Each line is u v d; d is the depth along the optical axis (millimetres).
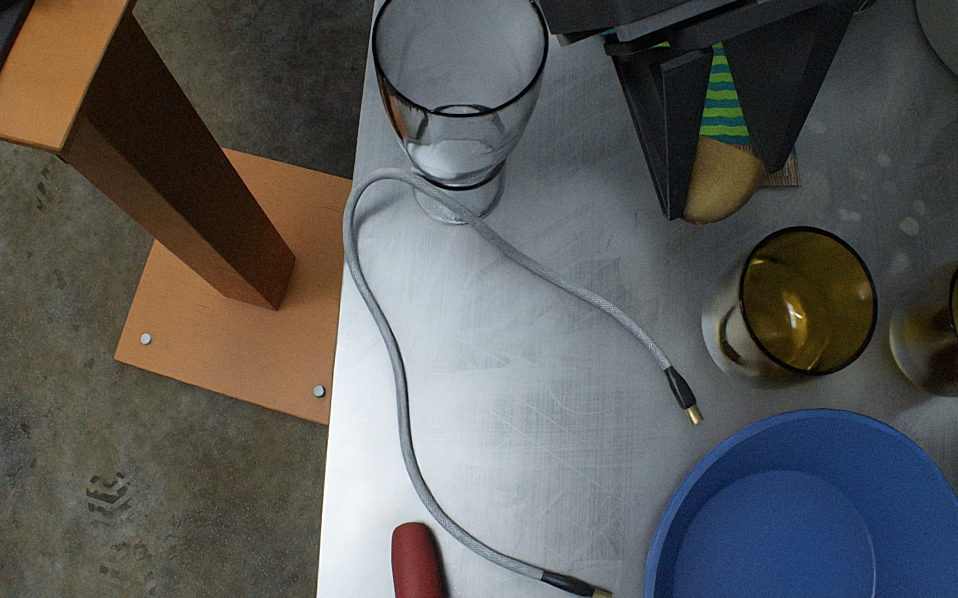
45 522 1252
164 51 1456
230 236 1018
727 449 387
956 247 487
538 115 494
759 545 437
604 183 486
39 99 484
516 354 460
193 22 1472
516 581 432
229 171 952
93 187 1389
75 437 1288
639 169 489
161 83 713
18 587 1224
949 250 486
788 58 285
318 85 1448
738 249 480
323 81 1451
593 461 448
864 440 403
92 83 491
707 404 458
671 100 259
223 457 1293
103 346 1325
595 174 487
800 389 462
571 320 466
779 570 434
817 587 432
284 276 1322
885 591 424
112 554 1247
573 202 482
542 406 454
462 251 473
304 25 1476
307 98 1442
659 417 455
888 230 487
